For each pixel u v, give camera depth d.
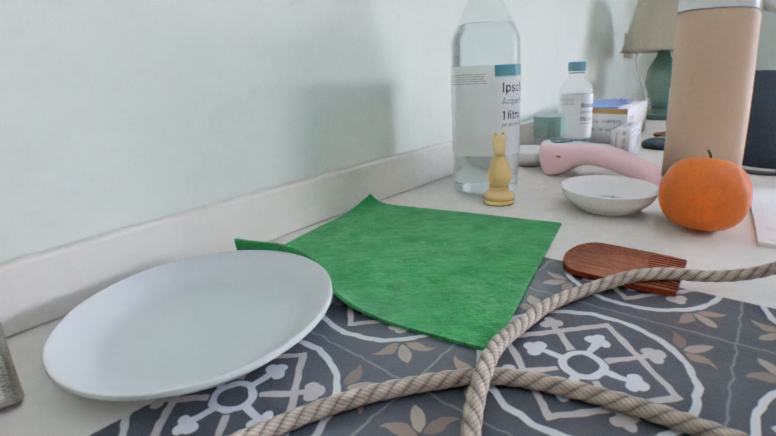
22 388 0.206
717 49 0.446
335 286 0.309
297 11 0.413
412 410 0.190
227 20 0.362
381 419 0.186
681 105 0.492
